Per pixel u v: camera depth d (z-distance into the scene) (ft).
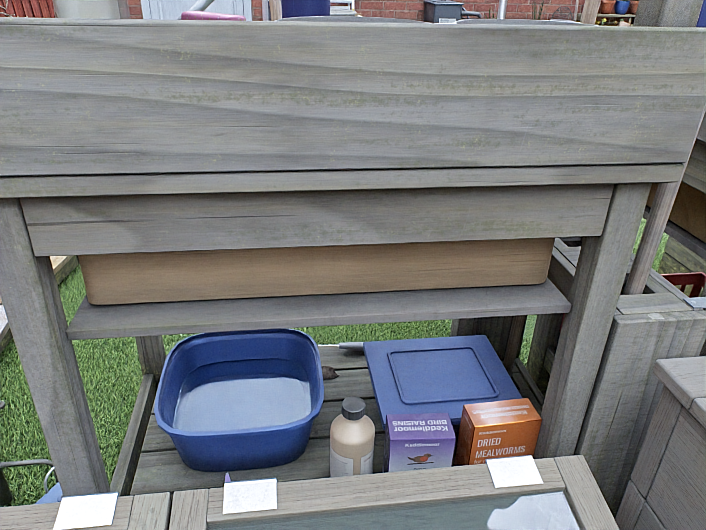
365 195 2.019
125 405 4.514
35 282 1.993
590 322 2.421
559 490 2.239
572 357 2.512
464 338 3.727
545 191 2.108
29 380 2.181
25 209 1.879
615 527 2.106
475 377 3.369
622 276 2.327
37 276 1.991
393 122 1.827
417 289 2.532
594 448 2.785
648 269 2.665
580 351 2.492
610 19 17.898
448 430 2.823
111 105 1.688
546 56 1.792
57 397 2.236
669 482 2.267
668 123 1.958
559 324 4.269
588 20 3.099
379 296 2.502
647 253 2.626
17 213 1.870
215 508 2.086
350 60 1.718
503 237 2.178
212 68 1.677
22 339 2.093
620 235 2.230
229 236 2.023
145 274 2.315
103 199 1.899
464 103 1.829
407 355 3.543
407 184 1.943
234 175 1.848
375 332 5.586
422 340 3.695
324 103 1.769
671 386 2.174
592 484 2.238
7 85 1.624
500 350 4.505
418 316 2.406
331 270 2.423
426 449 2.804
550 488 2.222
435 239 2.142
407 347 3.623
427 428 2.832
